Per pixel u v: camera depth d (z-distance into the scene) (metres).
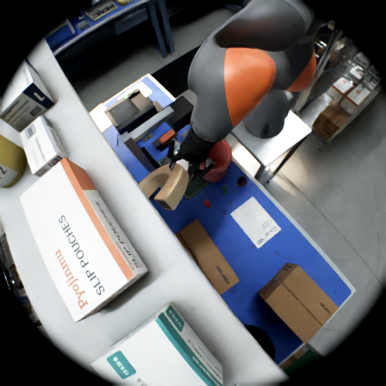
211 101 0.352
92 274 0.257
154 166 0.732
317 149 1.936
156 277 0.305
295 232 0.888
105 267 0.259
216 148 0.945
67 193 0.301
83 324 0.288
